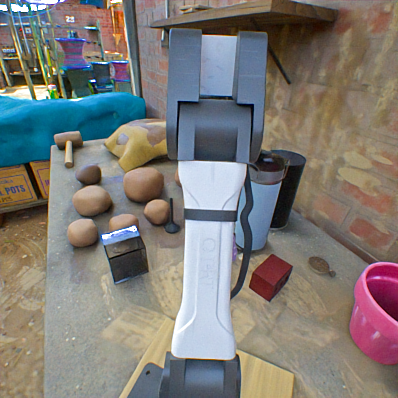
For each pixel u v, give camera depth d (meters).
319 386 0.356
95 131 1.728
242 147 0.217
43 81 7.947
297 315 0.453
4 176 1.618
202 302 0.228
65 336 0.405
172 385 0.229
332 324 0.440
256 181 0.473
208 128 0.217
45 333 0.408
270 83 0.755
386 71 0.469
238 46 0.218
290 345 0.406
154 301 0.469
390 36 0.448
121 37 8.316
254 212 0.510
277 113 0.761
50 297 0.466
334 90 0.572
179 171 0.226
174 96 0.215
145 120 1.091
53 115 1.562
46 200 1.807
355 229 0.606
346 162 0.592
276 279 0.461
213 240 0.225
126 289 0.489
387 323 0.322
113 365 0.371
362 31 0.490
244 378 0.351
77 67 2.949
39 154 1.629
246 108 0.220
